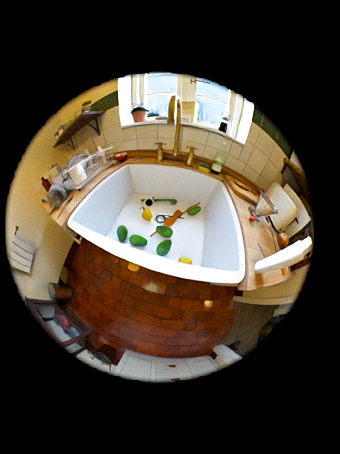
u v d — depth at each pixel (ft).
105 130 0.930
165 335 1.562
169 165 1.286
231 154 0.901
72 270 2.464
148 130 1.003
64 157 1.185
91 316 1.625
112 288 2.550
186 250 1.291
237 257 0.513
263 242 0.510
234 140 0.611
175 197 1.775
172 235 1.423
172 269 0.477
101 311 1.906
